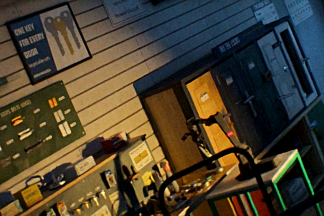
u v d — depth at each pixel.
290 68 5.990
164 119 4.930
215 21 6.028
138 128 4.861
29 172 4.029
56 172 4.183
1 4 4.149
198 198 4.153
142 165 4.487
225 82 5.141
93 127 4.536
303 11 7.434
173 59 5.408
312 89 6.221
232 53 5.330
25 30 4.337
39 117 4.194
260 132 5.308
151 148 4.898
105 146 4.437
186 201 4.124
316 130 5.931
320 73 7.305
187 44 5.608
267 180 3.782
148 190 4.259
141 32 5.229
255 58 5.584
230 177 4.212
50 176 4.138
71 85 4.503
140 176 4.442
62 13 4.631
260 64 5.616
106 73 4.787
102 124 4.607
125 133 4.746
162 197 3.118
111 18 4.995
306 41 7.275
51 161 4.181
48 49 4.436
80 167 4.114
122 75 4.905
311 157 5.985
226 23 6.155
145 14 5.315
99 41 4.833
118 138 4.436
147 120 4.960
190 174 4.934
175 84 4.765
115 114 4.730
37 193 3.810
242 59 5.422
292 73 5.991
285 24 6.185
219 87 5.068
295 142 5.905
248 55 5.508
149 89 5.080
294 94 5.905
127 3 5.184
